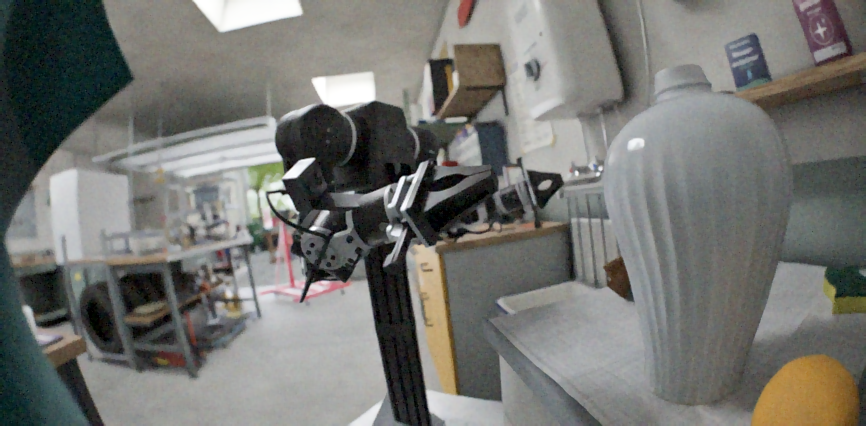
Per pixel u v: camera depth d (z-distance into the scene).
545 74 0.764
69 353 0.298
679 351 0.176
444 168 0.333
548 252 1.121
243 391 1.588
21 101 0.059
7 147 0.053
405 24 2.539
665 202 0.167
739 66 0.339
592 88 0.697
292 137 0.466
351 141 0.536
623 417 0.187
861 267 0.158
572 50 0.693
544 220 1.330
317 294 3.712
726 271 0.145
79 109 0.091
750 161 0.128
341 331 2.683
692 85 0.185
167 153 3.168
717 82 0.453
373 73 3.481
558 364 0.299
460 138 1.954
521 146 1.456
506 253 1.099
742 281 0.140
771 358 0.159
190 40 1.953
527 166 1.433
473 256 1.082
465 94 1.629
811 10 0.162
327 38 2.549
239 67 2.663
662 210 0.171
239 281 5.361
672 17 0.519
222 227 8.806
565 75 0.701
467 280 1.076
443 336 1.180
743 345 0.148
